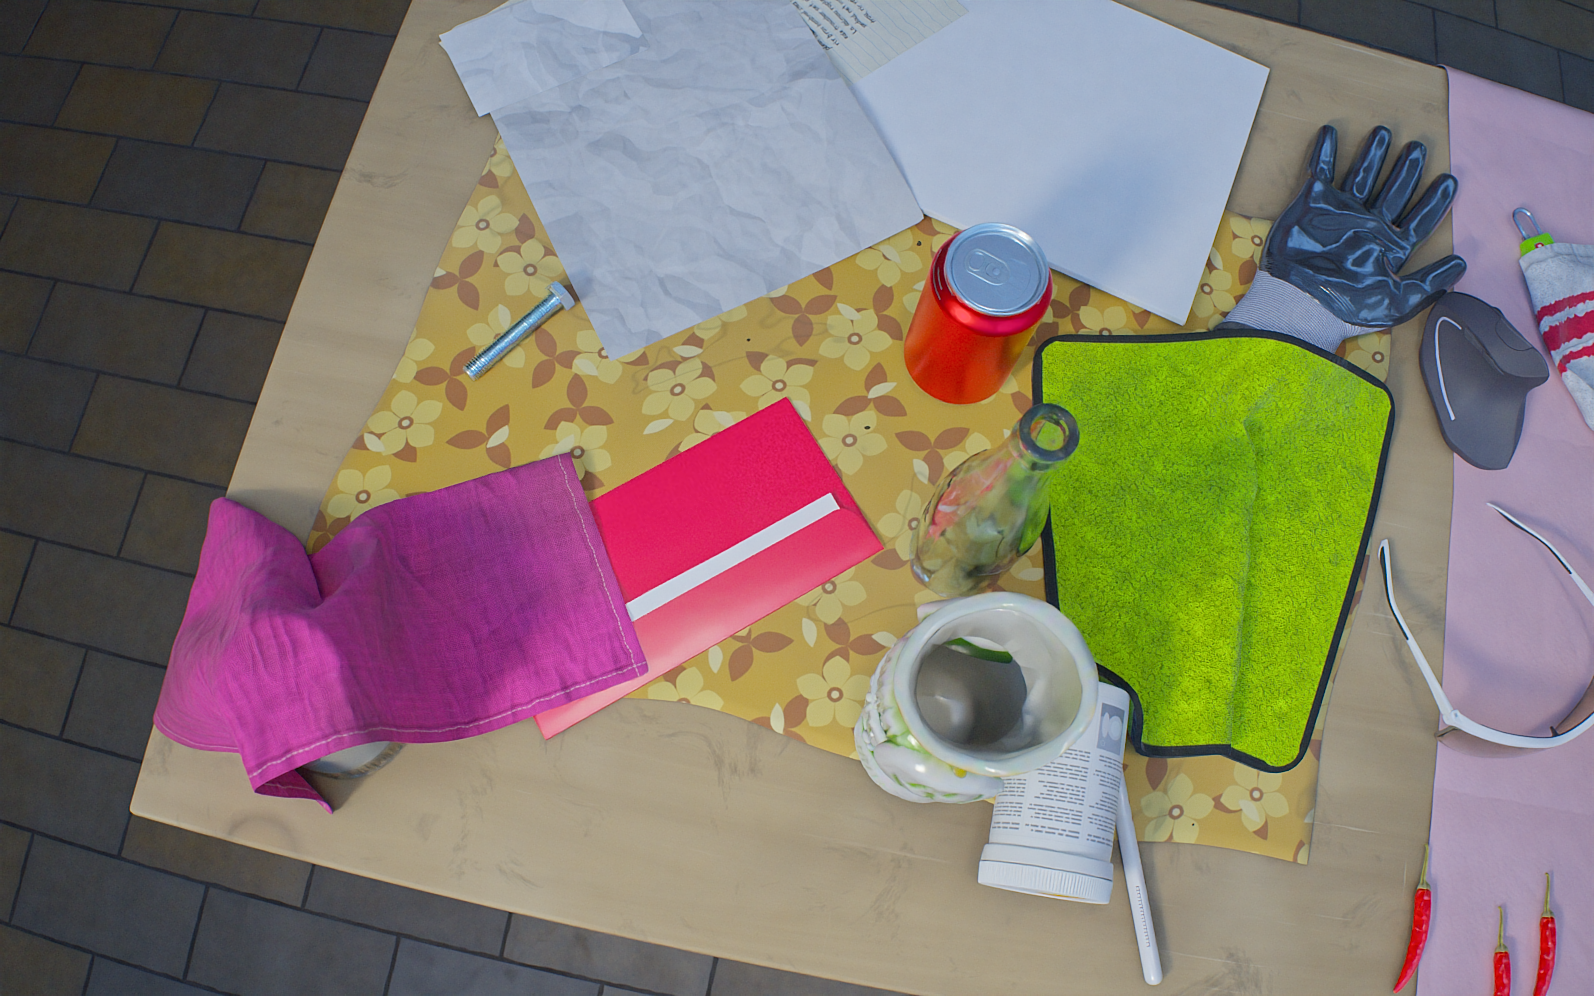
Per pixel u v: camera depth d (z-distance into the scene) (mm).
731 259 738
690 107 757
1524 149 794
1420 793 660
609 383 712
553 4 789
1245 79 790
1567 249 757
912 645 528
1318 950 633
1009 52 783
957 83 771
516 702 651
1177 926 635
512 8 787
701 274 734
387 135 757
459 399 705
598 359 716
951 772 536
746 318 728
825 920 630
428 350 713
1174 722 652
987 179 748
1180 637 669
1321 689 670
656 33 783
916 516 696
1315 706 667
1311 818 653
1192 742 645
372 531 645
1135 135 767
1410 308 717
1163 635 673
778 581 678
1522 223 776
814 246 739
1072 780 592
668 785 647
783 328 727
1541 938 631
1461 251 766
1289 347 678
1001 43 785
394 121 760
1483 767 664
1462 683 679
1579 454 727
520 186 748
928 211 739
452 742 649
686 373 716
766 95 754
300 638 553
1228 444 699
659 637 665
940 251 621
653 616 668
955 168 749
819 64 762
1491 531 708
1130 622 678
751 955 623
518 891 627
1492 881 645
